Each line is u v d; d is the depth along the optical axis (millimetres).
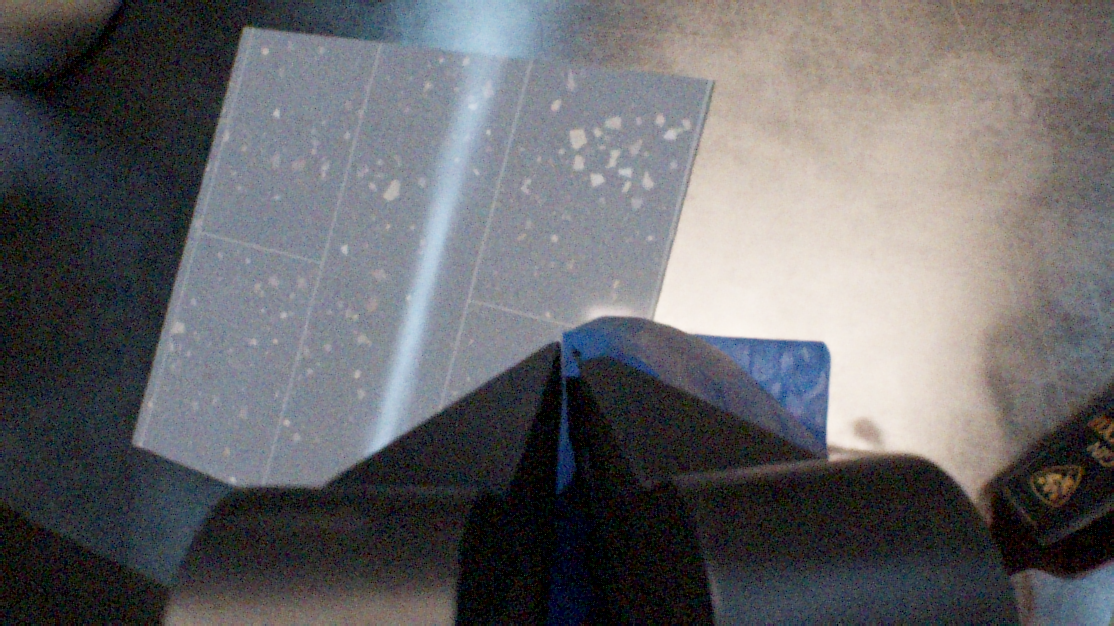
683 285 437
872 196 406
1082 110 376
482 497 54
